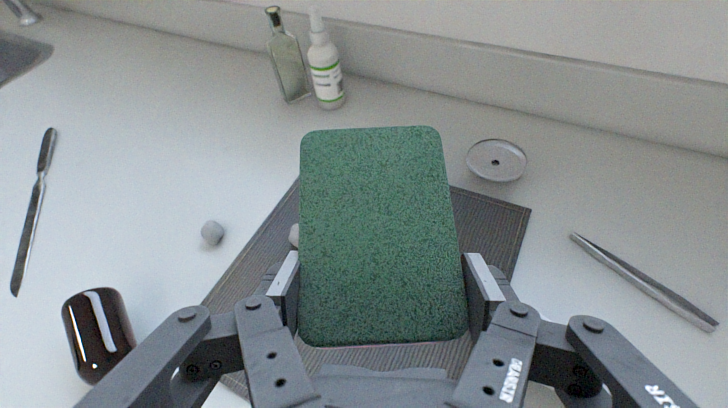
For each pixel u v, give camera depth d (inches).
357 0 19.63
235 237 16.42
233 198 17.83
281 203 17.12
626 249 14.14
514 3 16.09
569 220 15.16
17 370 13.79
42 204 18.96
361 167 6.12
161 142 20.97
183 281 15.34
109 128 22.29
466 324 5.15
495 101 19.56
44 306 15.32
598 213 15.22
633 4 14.13
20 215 18.65
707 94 14.68
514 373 3.04
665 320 12.46
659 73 15.30
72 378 13.39
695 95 14.91
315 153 6.23
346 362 12.58
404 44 19.59
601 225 14.87
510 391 2.85
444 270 5.44
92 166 20.34
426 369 3.46
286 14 22.01
